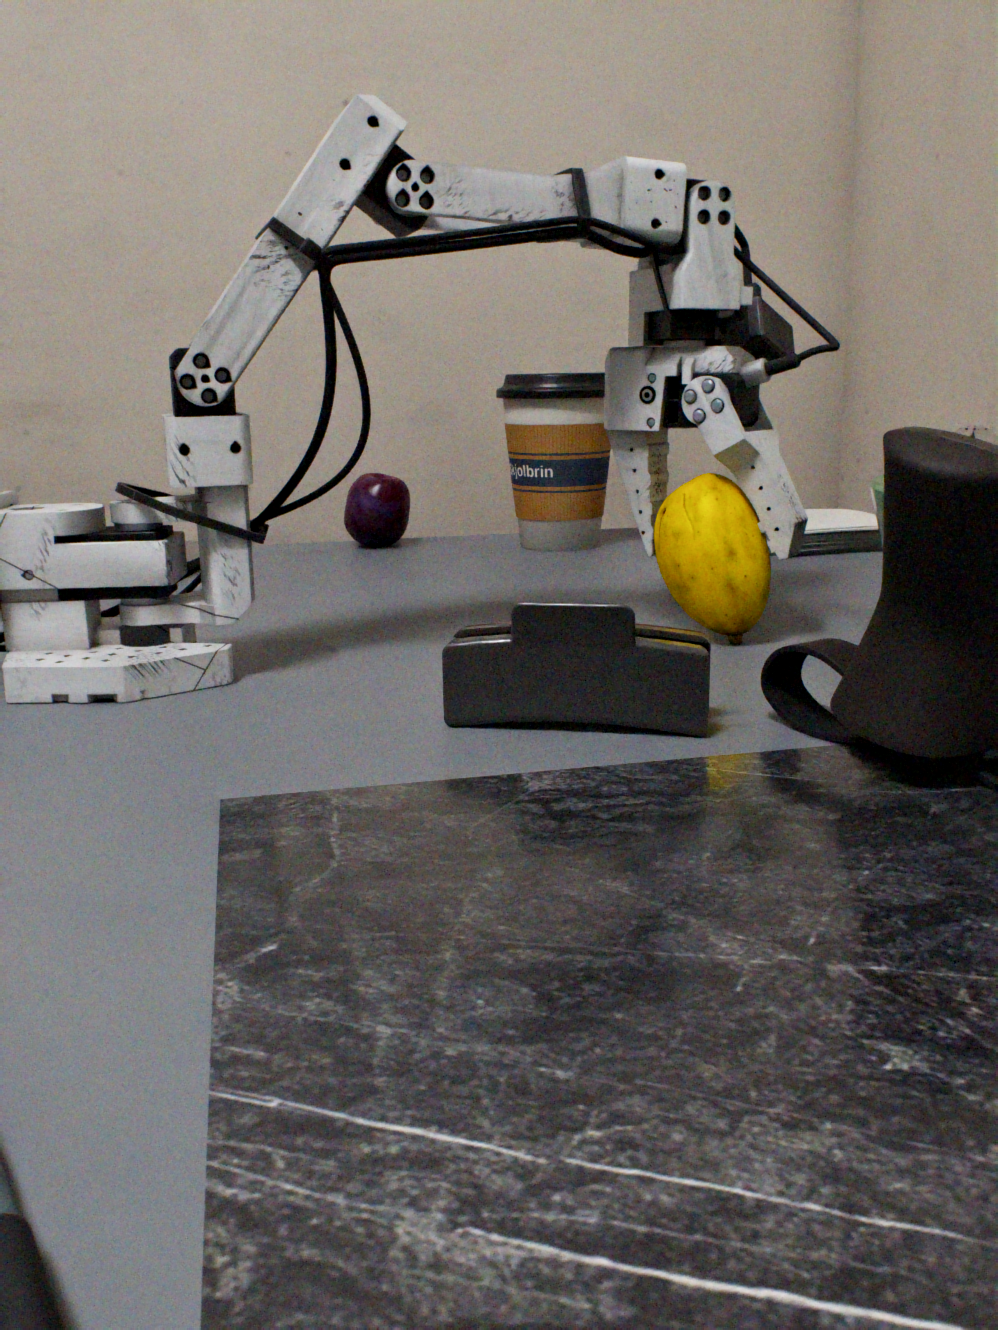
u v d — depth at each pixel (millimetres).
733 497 544
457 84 950
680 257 531
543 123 971
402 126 479
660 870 307
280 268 475
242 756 408
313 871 310
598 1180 190
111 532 497
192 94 912
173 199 926
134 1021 242
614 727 433
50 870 316
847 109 1020
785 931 272
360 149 474
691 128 996
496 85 956
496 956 263
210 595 501
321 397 983
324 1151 198
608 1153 196
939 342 923
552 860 314
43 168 902
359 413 993
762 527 546
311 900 293
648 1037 230
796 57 1001
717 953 263
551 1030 233
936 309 924
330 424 990
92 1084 220
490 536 931
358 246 476
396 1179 191
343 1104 211
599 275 1008
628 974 254
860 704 365
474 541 906
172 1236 181
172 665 486
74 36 886
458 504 1027
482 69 952
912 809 345
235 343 477
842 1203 183
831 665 406
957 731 353
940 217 910
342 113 480
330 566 803
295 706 468
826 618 611
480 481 1027
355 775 387
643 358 553
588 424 823
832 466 1092
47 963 266
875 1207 182
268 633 600
